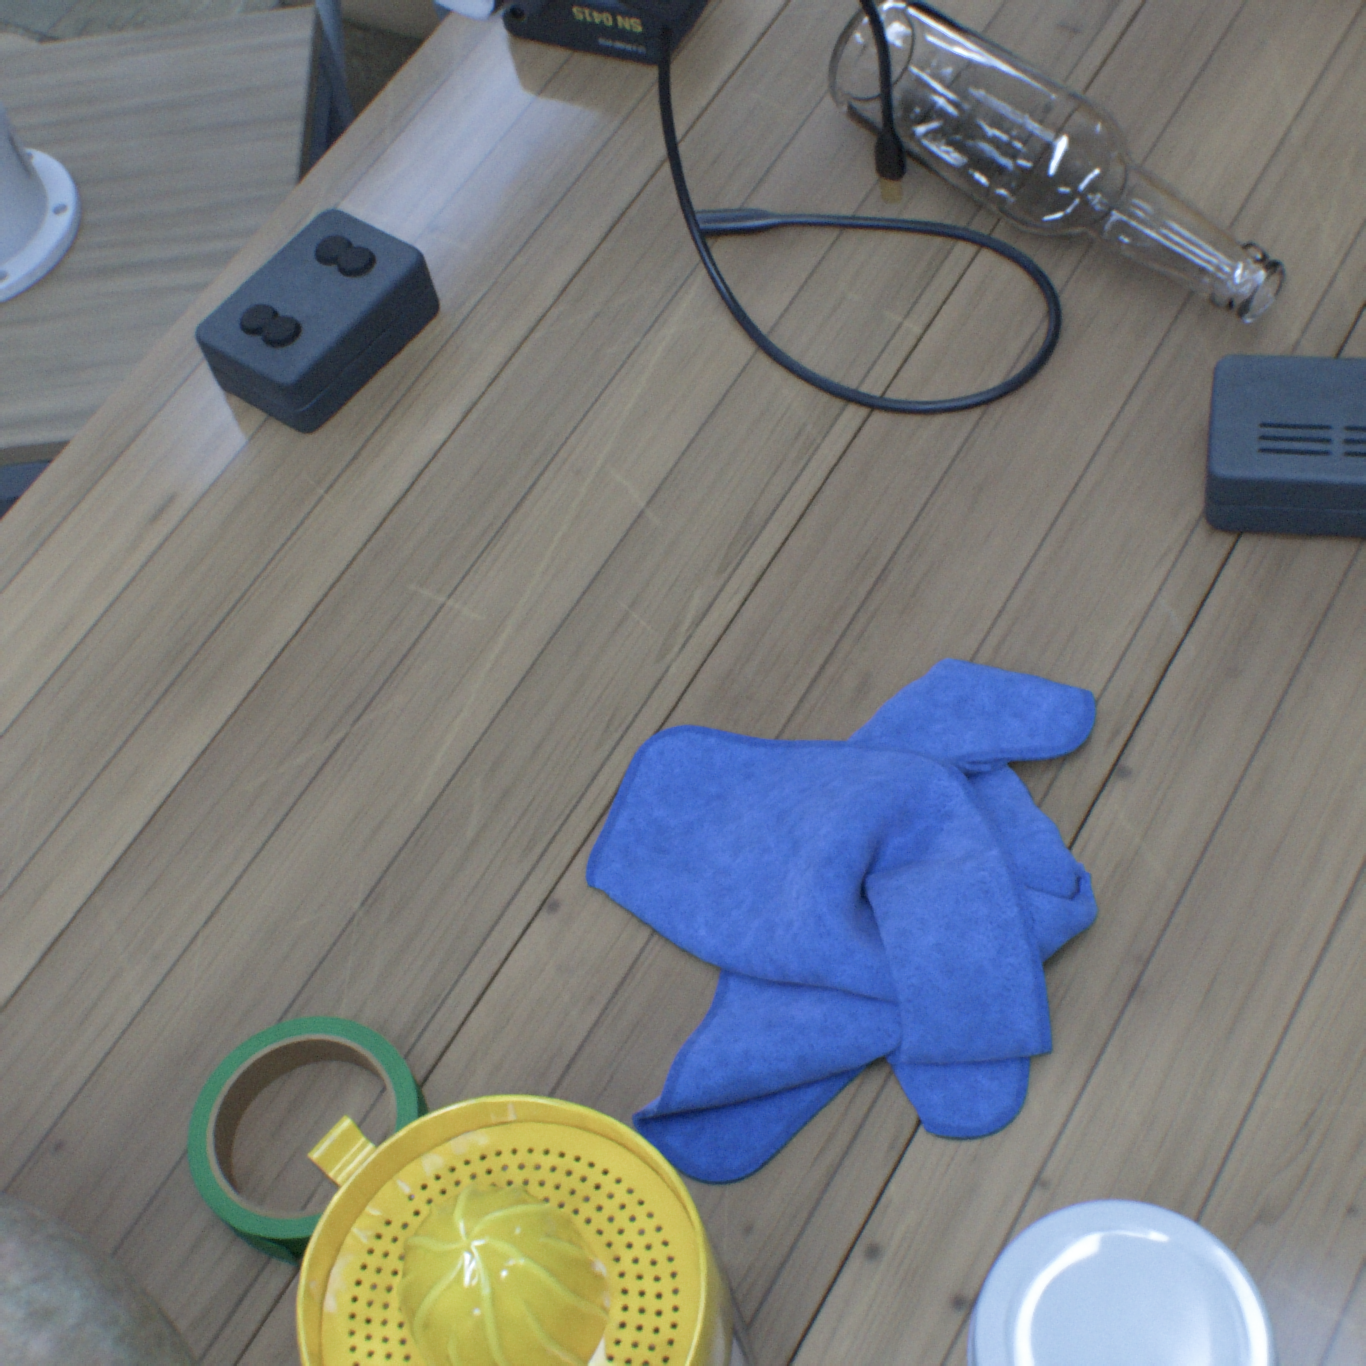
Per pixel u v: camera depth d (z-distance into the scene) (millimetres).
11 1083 750
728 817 757
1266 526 789
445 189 978
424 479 880
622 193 958
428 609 841
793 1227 676
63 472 914
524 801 783
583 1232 590
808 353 886
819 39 996
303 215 983
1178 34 960
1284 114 921
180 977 763
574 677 811
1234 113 926
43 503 905
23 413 1090
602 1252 586
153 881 788
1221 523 793
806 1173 686
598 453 873
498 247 951
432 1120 599
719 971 731
